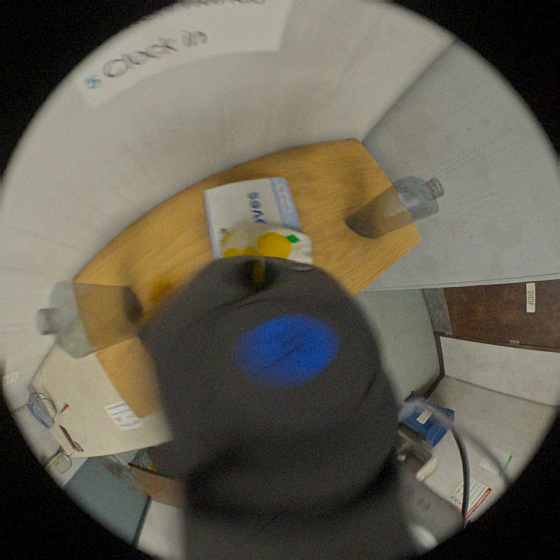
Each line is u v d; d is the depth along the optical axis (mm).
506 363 606
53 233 97
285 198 229
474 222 232
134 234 239
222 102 136
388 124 277
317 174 316
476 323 933
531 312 371
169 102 96
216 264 76
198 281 57
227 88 117
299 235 214
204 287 54
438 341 1471
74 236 142
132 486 528
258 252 196
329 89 167
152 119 103
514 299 524
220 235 210
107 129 71
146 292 241
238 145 237
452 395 1152
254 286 108
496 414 504
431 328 1504
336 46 76
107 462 531
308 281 67
